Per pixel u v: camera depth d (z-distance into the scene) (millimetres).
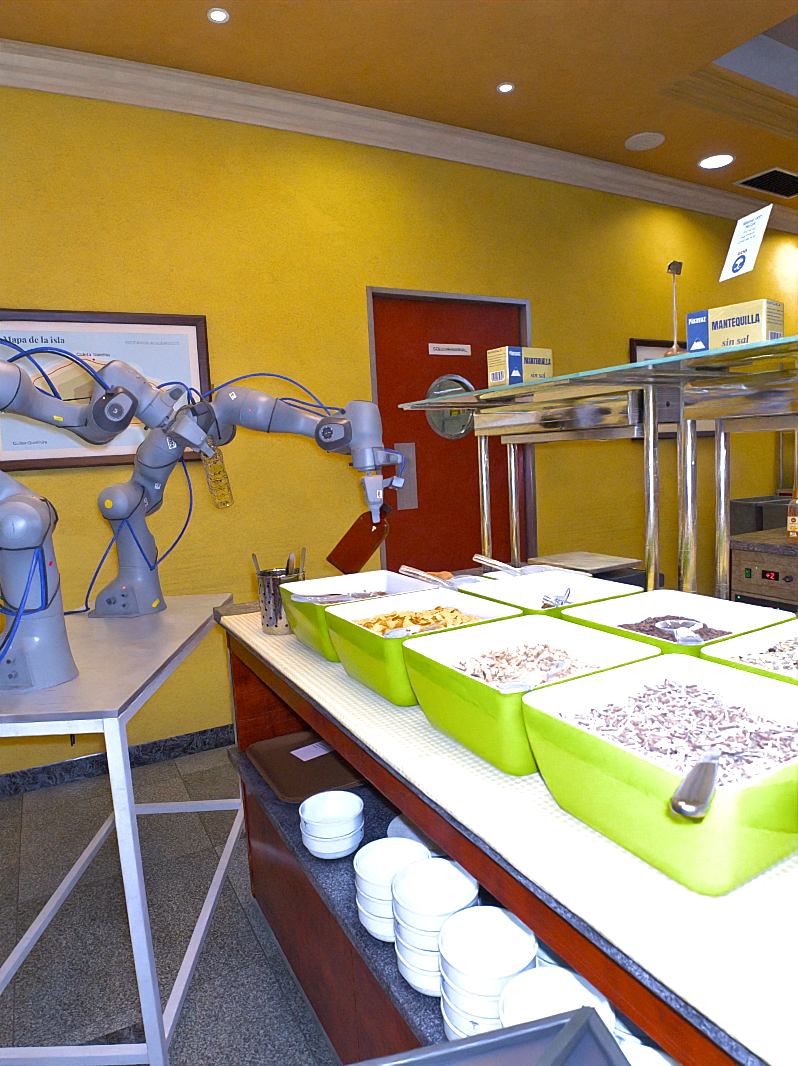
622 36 2548
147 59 2547
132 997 1582
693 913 541
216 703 3008
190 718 2956
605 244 3903
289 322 3035
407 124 3168
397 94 2933
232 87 2768
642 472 4185
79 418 1578
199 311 2843
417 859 1151
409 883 1033
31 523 1239
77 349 2622
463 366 3562
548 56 2677
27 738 2646
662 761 629
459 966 821
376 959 1048
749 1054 432
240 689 1834
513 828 683
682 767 602
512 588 1390
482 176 3464
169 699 2907
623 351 4032
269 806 1544
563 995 800
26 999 1577
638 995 564
